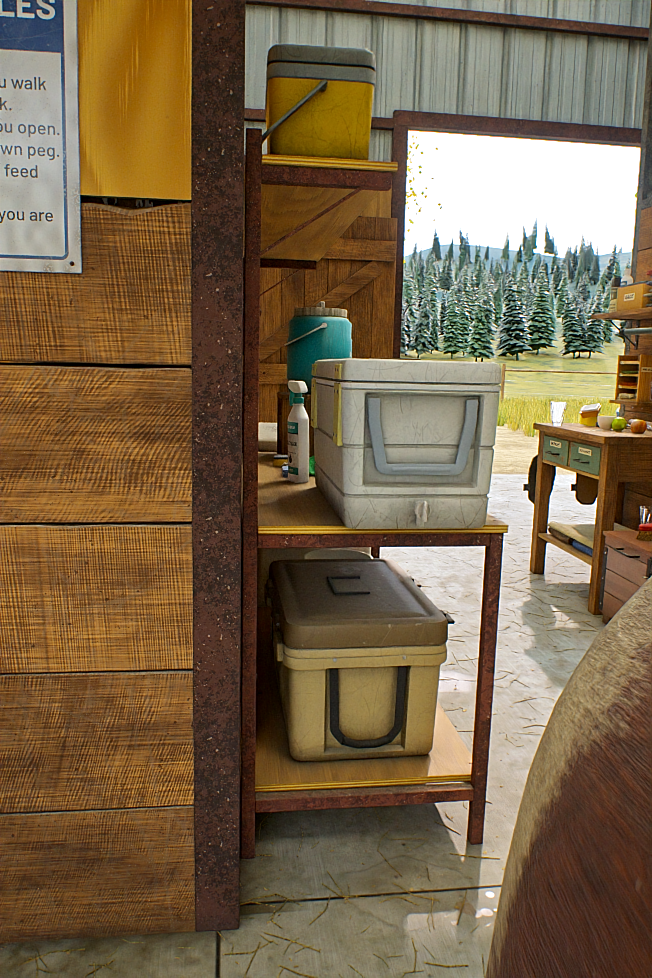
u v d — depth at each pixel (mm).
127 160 1247
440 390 1542
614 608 3310
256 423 1565
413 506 1582
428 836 1828
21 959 1411
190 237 1281
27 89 1207
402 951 1459
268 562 3078
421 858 1744
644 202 4056
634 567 3148
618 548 3233
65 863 1436
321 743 1820
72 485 1322
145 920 1479
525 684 2736
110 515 1339
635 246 4152
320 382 1893
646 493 4043
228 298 1301
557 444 3934
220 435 1338
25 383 1284
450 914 1563
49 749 1396
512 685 2725
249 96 4843
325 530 1617
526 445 11602
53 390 1292
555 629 3323
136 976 1381
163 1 1214
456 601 3701
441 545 1661
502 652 3043
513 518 5821
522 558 4583
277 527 1603
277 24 4789
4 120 1210
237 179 1271
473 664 2912
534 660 2966
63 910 1452
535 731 2378
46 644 1362
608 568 3365
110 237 1264
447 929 1520
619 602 3268
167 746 1425
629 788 263
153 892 1471
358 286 4890
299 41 4827
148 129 1243
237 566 1381
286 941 1478
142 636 1383
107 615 1368
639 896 234
